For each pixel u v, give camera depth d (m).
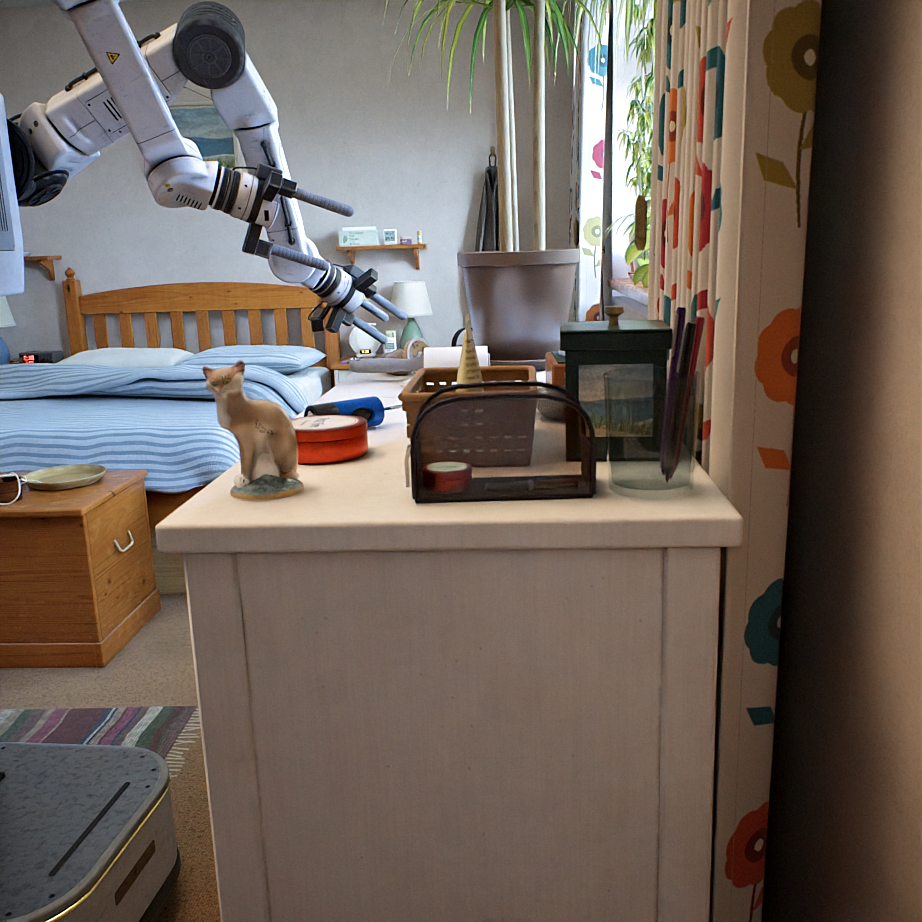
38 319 5.111
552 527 0.733
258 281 4.998
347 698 0.802
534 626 0.777
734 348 0.757
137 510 3.000
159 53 1.422
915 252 0.675
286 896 0.850
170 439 3.127
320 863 0.840
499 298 1.540
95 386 3.733
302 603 0.784
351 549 0.747
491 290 1.541
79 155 1.505
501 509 0.764
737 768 0.845
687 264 0.969
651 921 0.835
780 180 0.748
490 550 0.764
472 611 0.777
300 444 0.937
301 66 4.742
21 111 4.867
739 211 0.737
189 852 1.875
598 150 2.625
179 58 1.419
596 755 0.801
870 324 0.765
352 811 0.826
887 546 0.738
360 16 4.673
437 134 4.780
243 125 1.515
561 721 0.795
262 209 1.398
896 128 0.705
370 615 0.783
